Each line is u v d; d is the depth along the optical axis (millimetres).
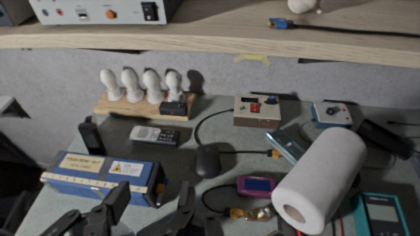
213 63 621
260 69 619
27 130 1043
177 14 296
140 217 437
